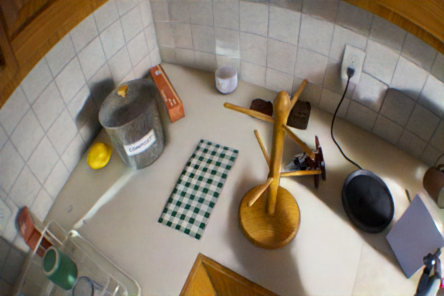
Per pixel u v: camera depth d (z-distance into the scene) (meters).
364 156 0.794
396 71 0.626
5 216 0.491
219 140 0.808
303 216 0.694
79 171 0.764
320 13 0.617
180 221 0.679
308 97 0.877
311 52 0.735
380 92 0.712
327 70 0.758
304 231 0.675
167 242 0.656
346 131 0.841
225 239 0.663
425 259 0.465
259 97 0.905
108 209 0.697
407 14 0.283
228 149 0.787
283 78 0.865
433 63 0.527
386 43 0.579
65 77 0.587
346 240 0.664
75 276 0.564
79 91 0.672
